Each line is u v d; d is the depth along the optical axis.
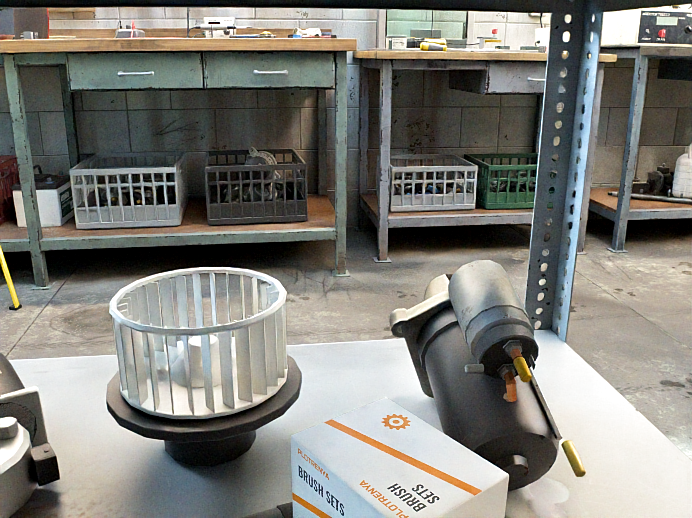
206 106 2.946
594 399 0.629
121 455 0.537
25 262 2.672
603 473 0.516
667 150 3.354
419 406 0.617
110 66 2.175
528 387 0.489
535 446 0.459
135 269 2.593
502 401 0.467
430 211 2.779
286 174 3.099
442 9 0.653
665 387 1.684
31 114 2.843
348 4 0.639
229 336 0.460
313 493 0.388
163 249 2.859
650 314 2.165
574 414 0.603
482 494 0.349
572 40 0.684
